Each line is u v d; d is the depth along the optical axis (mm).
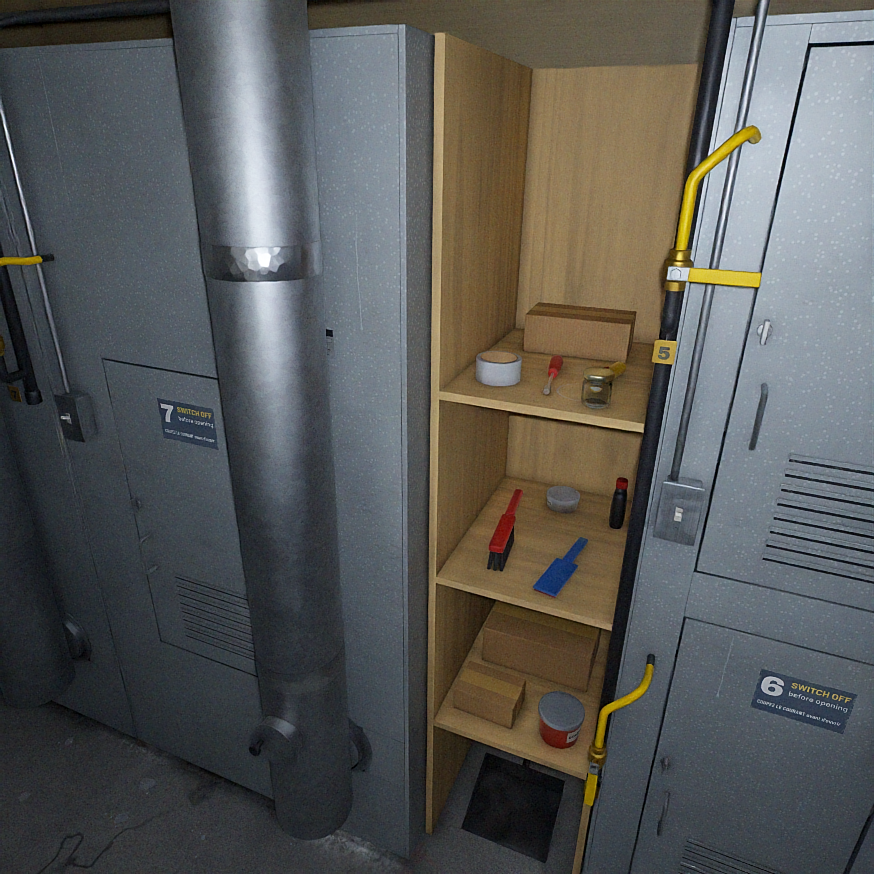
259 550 1196
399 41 960
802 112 882
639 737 1401
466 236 1267
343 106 1031
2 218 1432
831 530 1076
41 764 2019
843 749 1219
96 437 1591
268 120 904
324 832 1526
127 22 2334
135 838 1807
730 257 983
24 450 1732
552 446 1816
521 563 1507
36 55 1230
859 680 1155
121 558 1743
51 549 1864
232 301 1003
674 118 1404
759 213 947
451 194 1160
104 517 1703
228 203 940
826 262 937
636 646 1315
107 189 1284
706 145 869
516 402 1221
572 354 1487
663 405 1026
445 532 1467
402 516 1303
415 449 1273
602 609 1360
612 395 1262
